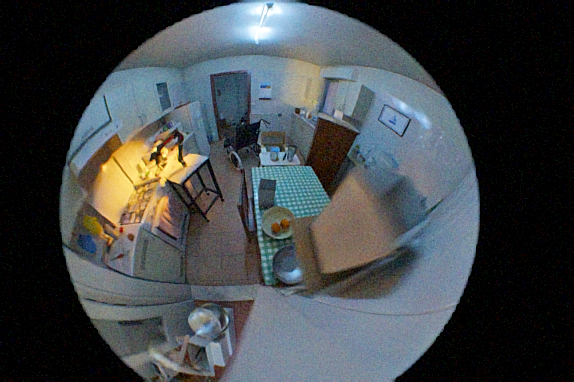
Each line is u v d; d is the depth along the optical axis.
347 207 0.140
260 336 0.072
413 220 0.123
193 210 1.501
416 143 0.485
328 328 0.067
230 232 1.592
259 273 1.328
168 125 1.137
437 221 0.120
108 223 0.425
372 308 0.063
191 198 1.149
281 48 0.724
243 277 1.285
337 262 0.165
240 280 1.262
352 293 0.137
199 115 1.661
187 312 0.787
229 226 1.639
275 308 0.168
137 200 0.743
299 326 0.083
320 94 1.924
